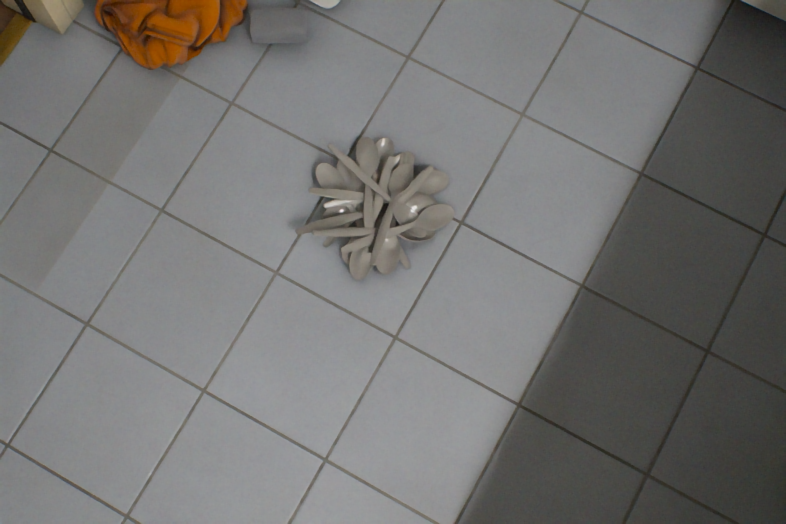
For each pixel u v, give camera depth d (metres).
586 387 1.580
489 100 1.712
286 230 1.654
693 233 1.645
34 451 1.562
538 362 1.591
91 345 1.606
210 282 1.632
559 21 1.751
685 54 1.731
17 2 1.711
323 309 1.618
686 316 1.609
